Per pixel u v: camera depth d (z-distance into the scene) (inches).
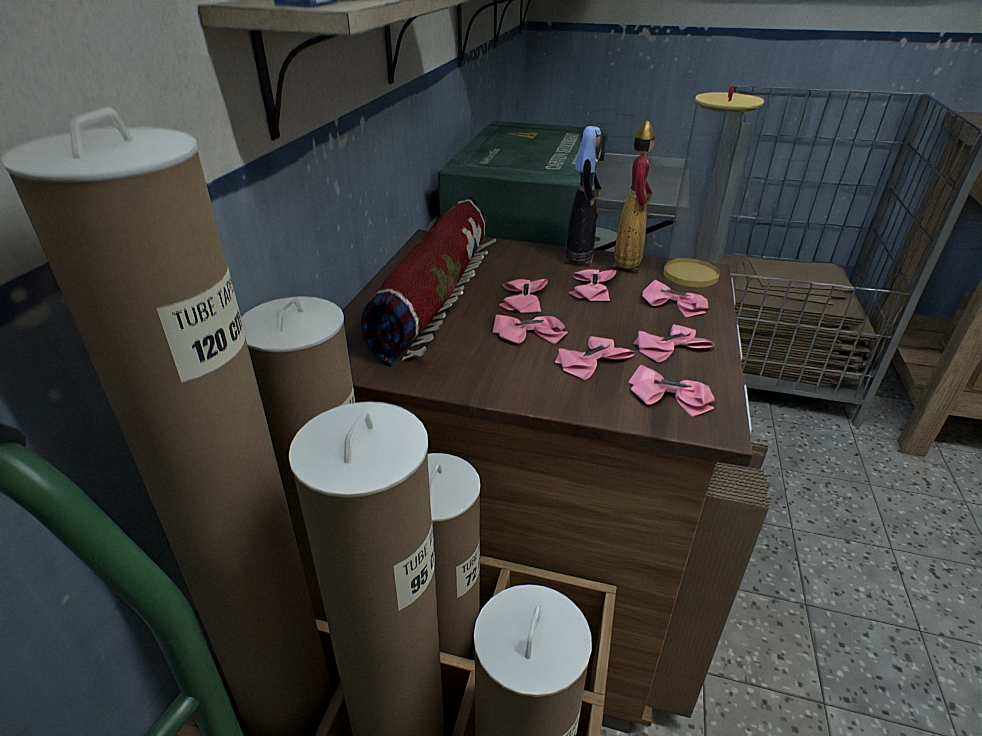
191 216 18.71
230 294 21.26
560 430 35.07
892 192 84.66
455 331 42.51
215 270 20.17
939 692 54.68
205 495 23.23
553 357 39.96
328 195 40.82
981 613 61.08
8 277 21.10
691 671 46.42
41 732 25.46
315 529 22.28
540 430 35.97
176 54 26.66
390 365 38.77
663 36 84.18
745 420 34.88
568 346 41.06
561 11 85.69
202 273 19.59
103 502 26.52
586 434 34.74
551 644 25.86
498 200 55.95
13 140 20.59
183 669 16.50
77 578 25.86
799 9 78.92
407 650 26.40
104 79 23.49
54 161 17.22
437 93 57.46
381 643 25.46
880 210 87.66
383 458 21.85
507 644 25.84
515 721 25.62
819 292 82.42
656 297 45.40
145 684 31.01
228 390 21.87
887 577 64.26
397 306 37.08
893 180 85.25
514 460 37.83
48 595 24.64
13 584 23.11
